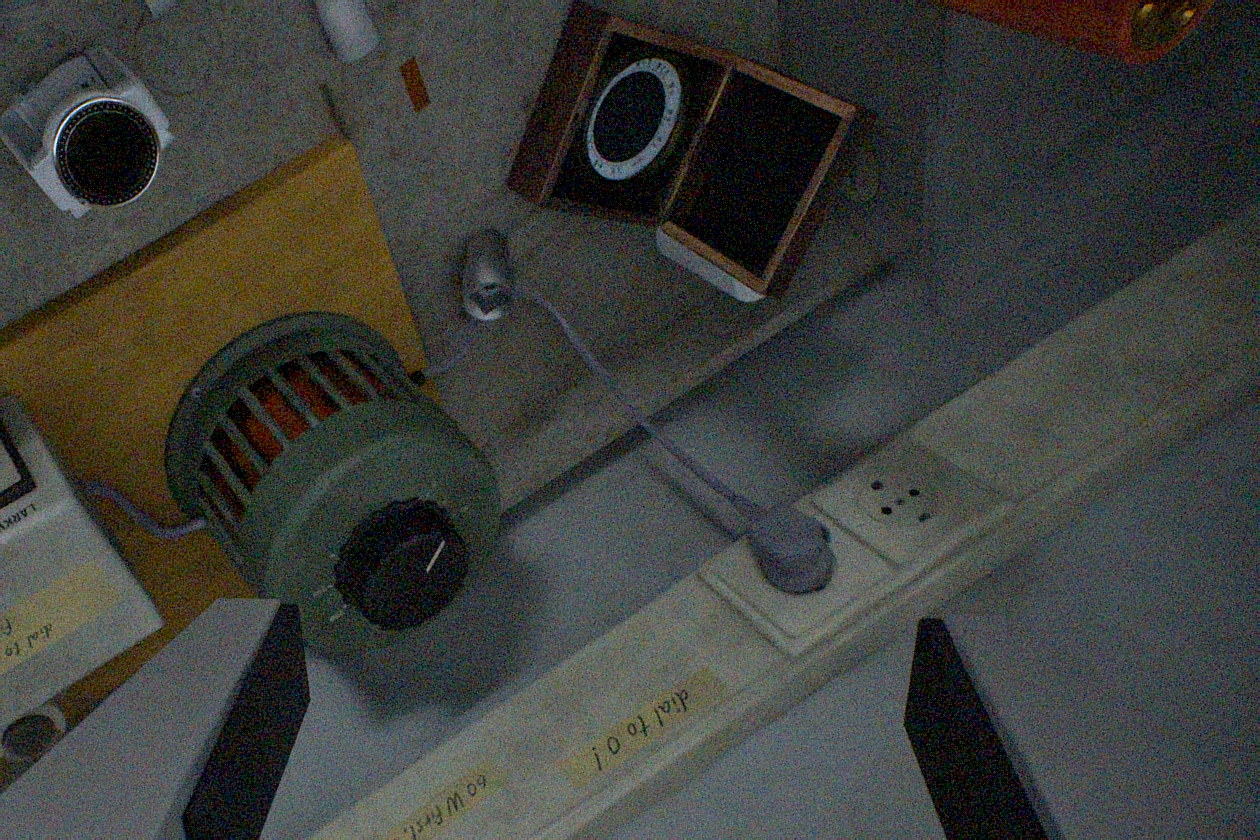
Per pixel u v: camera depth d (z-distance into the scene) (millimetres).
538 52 659
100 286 595
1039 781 87
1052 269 819
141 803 91
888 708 654
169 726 100
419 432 586
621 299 799
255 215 609
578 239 750
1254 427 703
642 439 826
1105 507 696
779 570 653
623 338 822
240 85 586
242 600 120
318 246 638
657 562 757
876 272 864
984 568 679
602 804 629
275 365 633
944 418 725
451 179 677
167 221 607
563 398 819
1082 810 84
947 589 673
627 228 765
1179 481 694
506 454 801
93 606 572
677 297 825
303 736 749
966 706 98
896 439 714
